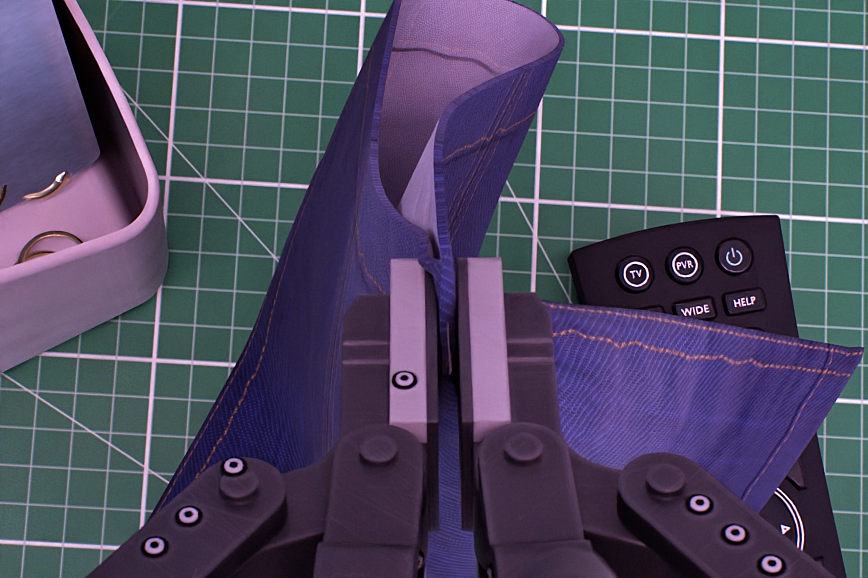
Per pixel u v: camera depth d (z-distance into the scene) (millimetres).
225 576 261
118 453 540
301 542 268
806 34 573
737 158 565
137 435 541
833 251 561
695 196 562
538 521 262
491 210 481
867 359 556
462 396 281
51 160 517
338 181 467
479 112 404
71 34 494
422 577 281
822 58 572
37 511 536
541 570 138
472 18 506
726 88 568
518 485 267
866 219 563
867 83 571
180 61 561
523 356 293
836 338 557
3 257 540
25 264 438
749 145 566
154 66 561
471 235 470
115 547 535
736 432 423
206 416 543
